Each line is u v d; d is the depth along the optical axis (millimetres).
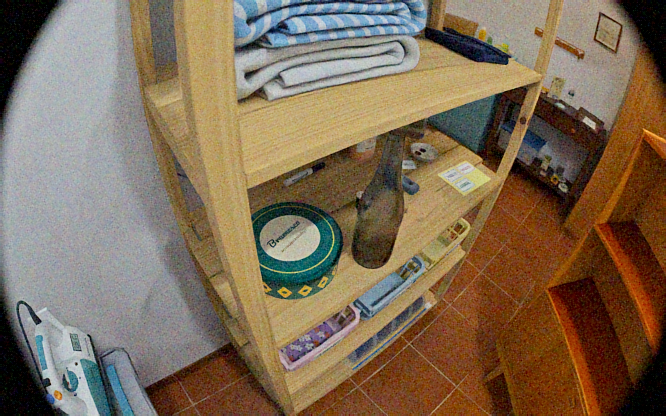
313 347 885
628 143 1330
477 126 2545
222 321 1057
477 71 566
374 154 979
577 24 1579
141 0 355
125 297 743
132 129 535
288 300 601
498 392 1205
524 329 1005
